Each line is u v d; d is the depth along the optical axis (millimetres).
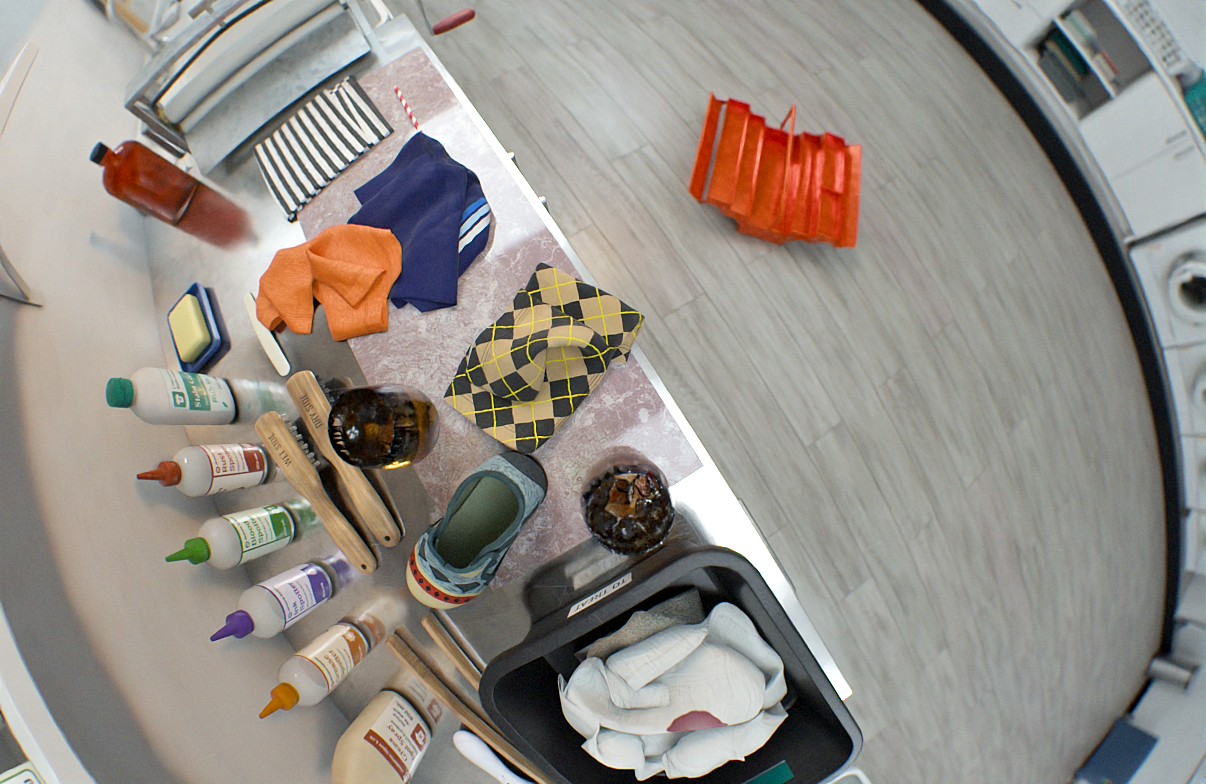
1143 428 1357
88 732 101
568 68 1498
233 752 238
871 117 1494
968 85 1548
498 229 483
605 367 455
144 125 368
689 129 1468
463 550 432
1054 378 1384
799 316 1397
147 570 289
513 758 399
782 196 1213
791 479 1342
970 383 1378
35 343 226
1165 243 997
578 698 349
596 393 465
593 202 1433
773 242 1416
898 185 1460
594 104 1478
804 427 1360
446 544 434
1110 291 1440
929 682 1247
